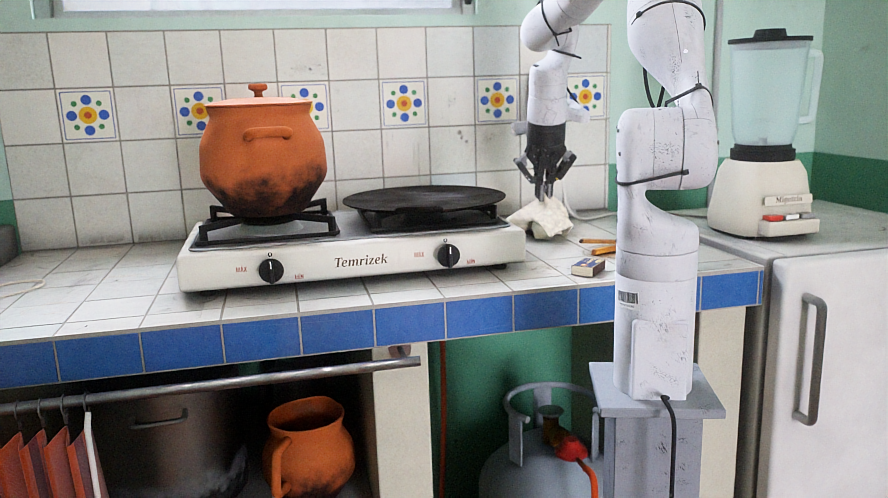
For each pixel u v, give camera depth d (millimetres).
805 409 1239
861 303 1219
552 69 1313
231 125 1147
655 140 769
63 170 1463
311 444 1218
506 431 1834
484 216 1327
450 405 1782
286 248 1124
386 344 1075
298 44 1516
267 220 1236
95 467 960
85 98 1444
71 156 1461
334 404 1313
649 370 824
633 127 778
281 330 1033
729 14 1738
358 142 1588
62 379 977
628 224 798
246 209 1188
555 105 1340
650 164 776
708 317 1243
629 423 837
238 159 1139
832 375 1237
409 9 1591
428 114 1612
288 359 1460
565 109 1360
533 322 1123
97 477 964
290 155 1159
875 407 1274
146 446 1168
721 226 1390
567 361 1832
